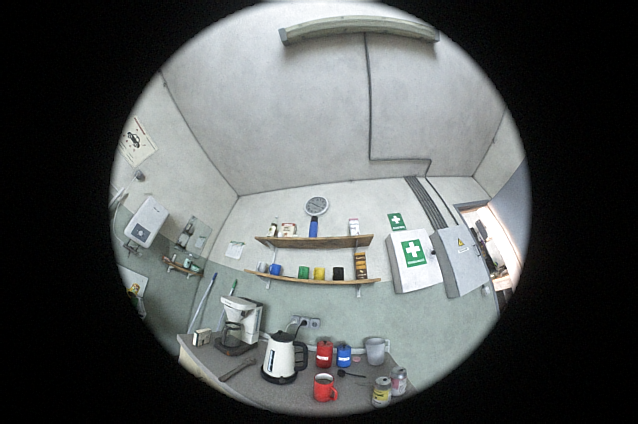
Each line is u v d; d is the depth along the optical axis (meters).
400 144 1.002
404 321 0.452
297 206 1.364
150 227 0.378
